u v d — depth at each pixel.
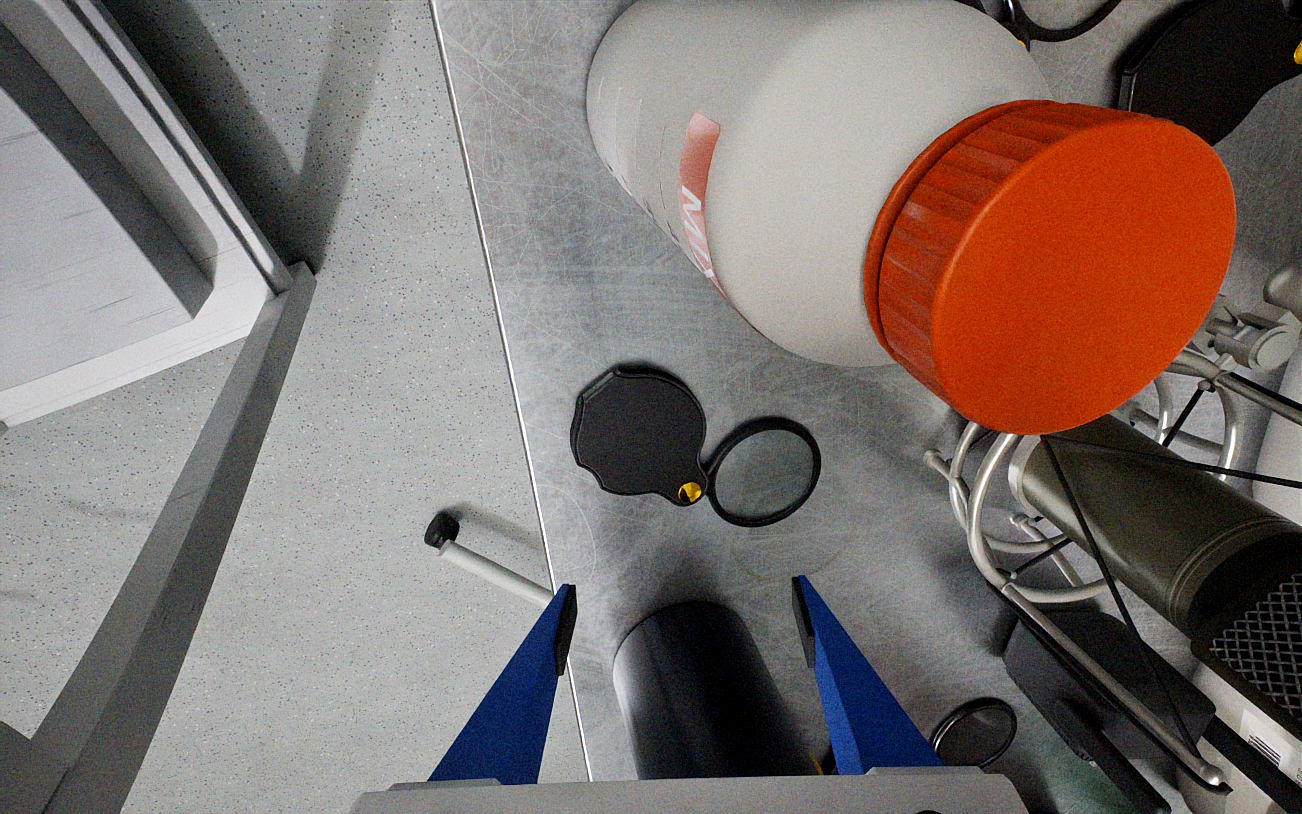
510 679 0.198
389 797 0.136
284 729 1.468
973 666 0.478
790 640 0.431
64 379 0.979
